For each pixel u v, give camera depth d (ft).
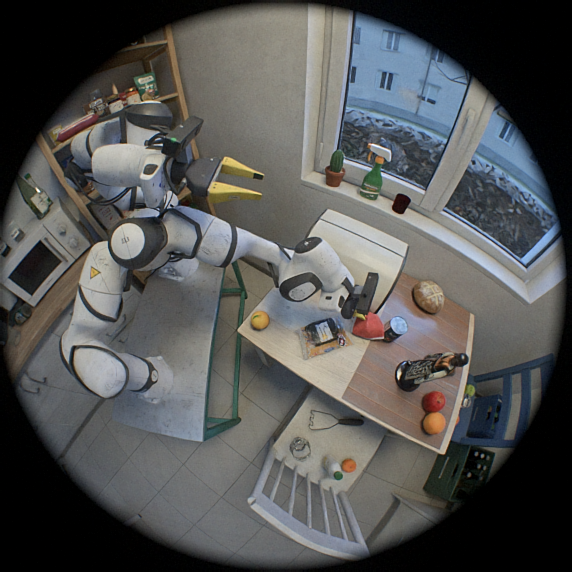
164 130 0.728
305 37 1.086
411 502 1.944
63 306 1.897
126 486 2.387
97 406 3.302
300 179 2.704
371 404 1.739
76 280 2.048
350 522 1.133
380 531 1.853
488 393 3.011
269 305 2.420
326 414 2.457
